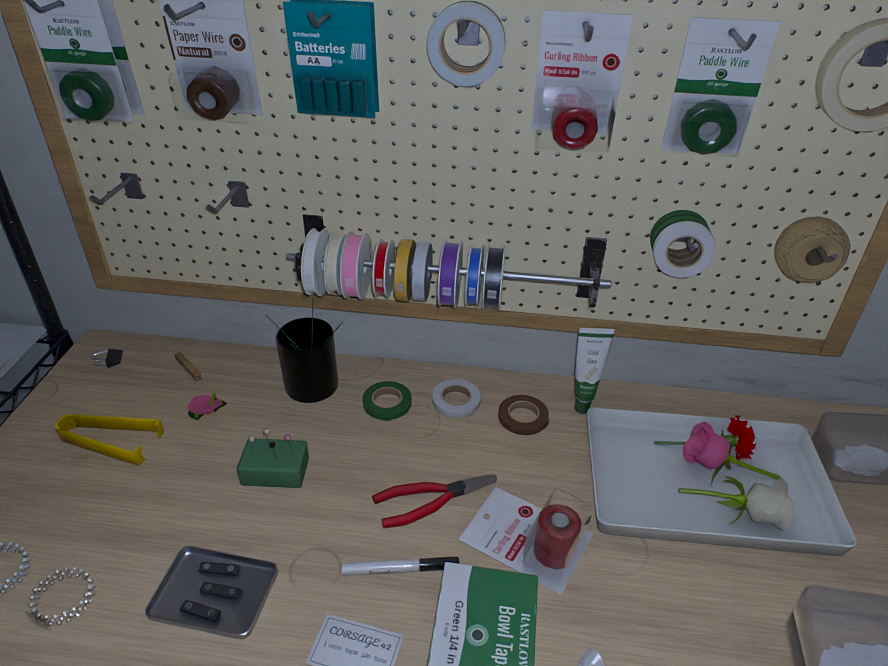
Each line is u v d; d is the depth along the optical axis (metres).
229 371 1.073
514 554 0.819
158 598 0.766
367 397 1.014
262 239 0.979
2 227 1.060
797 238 0.822
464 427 0.985
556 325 0.996
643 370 1.061
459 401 1.028
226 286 1.036
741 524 0.855
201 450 0.943
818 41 0.734
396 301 1.011
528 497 0.888
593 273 0.871
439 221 0.924
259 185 0.928
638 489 0.896
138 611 0.756
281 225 0.961
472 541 0.832
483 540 0.834
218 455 0.936
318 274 0.892
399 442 0.960
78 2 0.775
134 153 0.924
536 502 0.882
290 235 0.969
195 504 0.871
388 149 0.872
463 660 0.666
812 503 0.883
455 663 0.664
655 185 0.854
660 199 0.864
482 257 0.884
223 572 0.786
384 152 0.875
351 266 0.865
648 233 0.894
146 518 0.853
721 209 0.861
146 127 0.899
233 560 0.805
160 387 1.042
